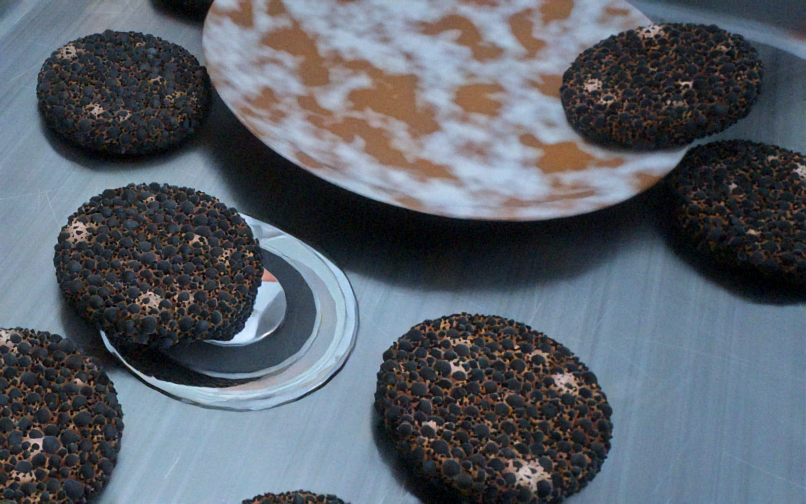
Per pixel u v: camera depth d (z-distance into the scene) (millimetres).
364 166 394
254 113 402
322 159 391
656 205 399
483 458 304
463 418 314
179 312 334
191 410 327
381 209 393
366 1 475
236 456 316
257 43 444
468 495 304
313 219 388
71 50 433
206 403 327
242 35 444
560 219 392
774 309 365
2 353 325
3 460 298
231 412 327
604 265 377
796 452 324
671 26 425
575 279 371
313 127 410
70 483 294
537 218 362
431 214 392
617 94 406
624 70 417
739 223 377
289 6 465
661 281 372
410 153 406
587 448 307
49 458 299
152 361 338
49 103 411
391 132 414
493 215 364
